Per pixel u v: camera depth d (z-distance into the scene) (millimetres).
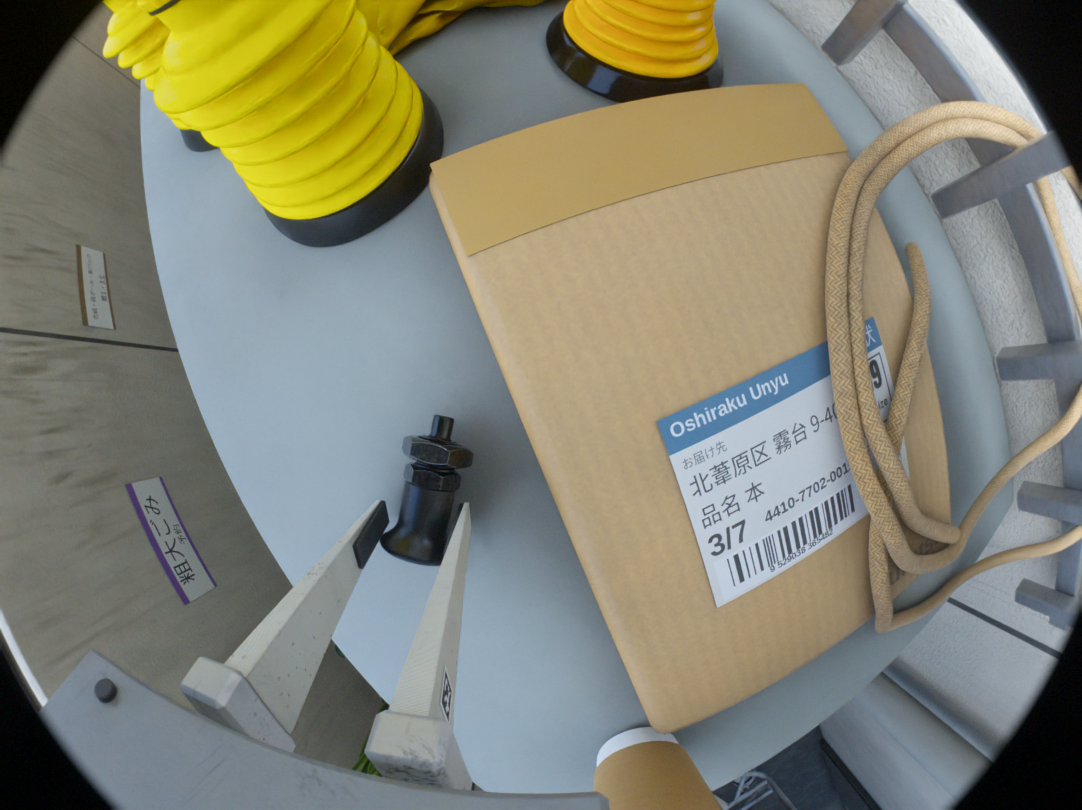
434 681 71
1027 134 56
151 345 740
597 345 139
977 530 161
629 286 138
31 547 245
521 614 165
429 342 164
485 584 165
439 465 141
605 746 159
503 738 166
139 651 357
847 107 160
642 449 139
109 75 614
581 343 139
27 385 328
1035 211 72
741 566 138
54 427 377
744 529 138
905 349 133
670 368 138
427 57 163
